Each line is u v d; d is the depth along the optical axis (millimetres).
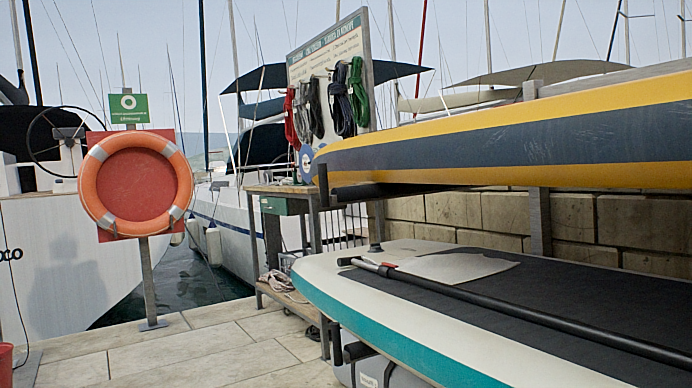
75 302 4763
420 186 1447
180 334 3076
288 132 3552
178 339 2985
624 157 618
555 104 727
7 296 4499
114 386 2379
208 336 2996
